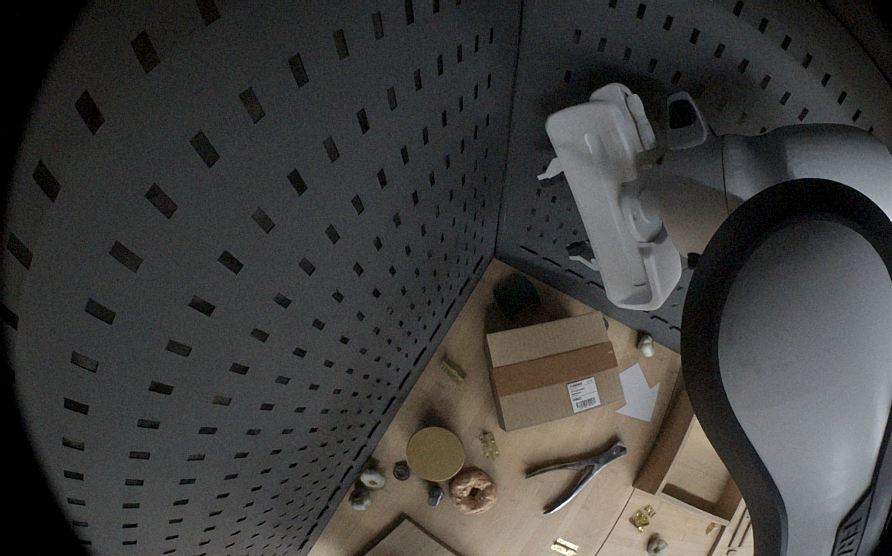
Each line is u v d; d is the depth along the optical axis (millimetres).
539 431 539
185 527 83
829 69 71
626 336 623
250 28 60
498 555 419
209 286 100
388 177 198
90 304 62
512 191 475
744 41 123
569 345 497
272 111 93
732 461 56
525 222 526
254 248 119
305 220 146
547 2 199
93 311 65
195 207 80
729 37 131
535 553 419
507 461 513
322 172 140
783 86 126
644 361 597
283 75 87
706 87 185
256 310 135
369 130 156
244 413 146
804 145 79
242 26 56
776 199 57
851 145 51
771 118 158
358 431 381
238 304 121
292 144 113
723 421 60
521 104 326
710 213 141
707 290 75
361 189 178
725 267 68
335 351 237
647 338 583
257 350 146
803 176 82
